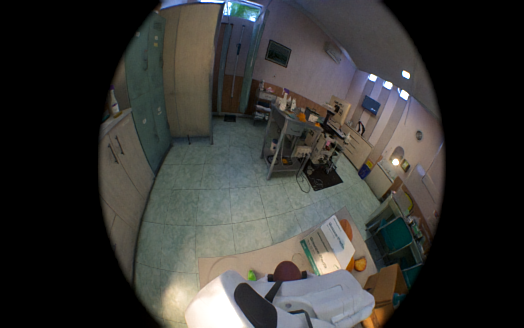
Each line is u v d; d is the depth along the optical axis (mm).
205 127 1418
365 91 2511
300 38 1817
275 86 2559
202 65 884
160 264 348
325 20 1122
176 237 588
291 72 2419
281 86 2615
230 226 895
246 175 1419
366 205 1750
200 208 889
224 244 758
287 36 1742
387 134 1975
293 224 1111
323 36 1802
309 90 2914
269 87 2429
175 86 850
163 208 673
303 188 1576
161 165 961
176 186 907
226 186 1194
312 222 1186
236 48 1655
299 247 273
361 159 2750
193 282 422
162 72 606
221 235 803
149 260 292
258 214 1086
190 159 1253
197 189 1015
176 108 1025
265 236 936
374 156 2512
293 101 1292
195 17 437
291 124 1034
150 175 655
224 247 739
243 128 2349
